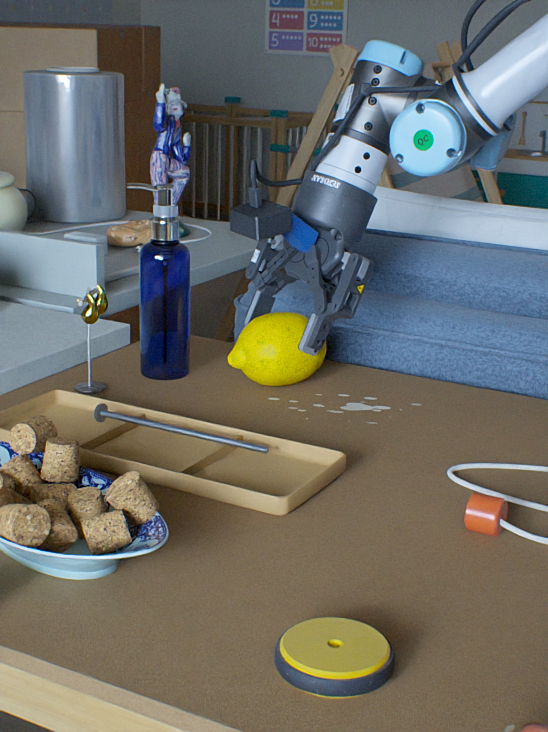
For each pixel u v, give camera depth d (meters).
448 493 0.900
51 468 0.826
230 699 0.625
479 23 5.348
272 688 0.636
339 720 0.609
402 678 0.649
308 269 1.108
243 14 5.920
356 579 0.760
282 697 0.628
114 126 1.944
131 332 3.163
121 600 0.725
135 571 0.762
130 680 0.640
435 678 0.650
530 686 0.645
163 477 0.891
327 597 0.736
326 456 0.942
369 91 1.080
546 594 0.748
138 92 3.130
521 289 1.195
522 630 0.703
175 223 1.117
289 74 5.879
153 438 0.988
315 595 0.738
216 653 0.669
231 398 1.104
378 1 5.556
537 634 0.699
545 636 0.697
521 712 0.621
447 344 1.182
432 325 1.200
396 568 0.777
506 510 0.834
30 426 0.841
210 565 0.774
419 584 0.756
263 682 0.641
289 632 0.662
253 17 5.897
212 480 0.871
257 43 5.923
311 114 5.793
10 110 2.612
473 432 1.033
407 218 1.384
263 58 5.928
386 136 1.101
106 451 0.957
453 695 0.634
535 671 0.660
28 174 1.966
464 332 1.184
